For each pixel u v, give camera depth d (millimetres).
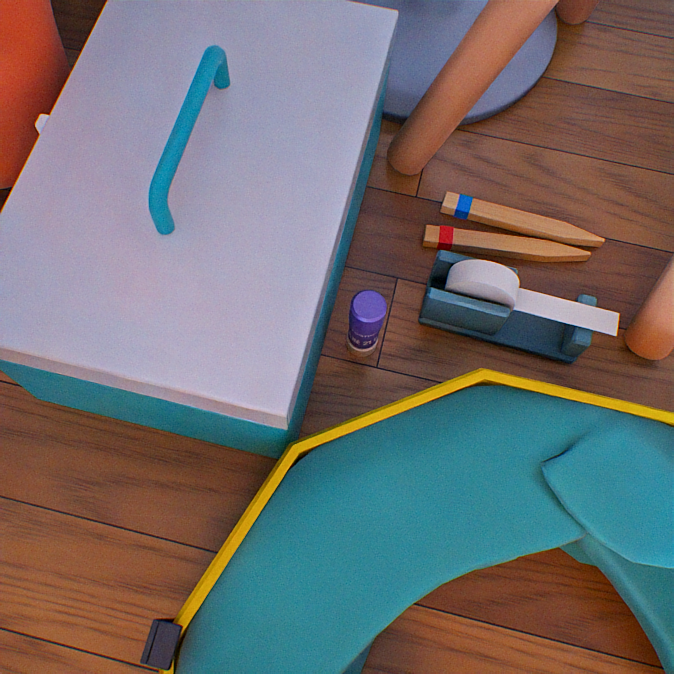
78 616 461
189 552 478
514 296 495
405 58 614
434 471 419
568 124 626
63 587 468
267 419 396
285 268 412
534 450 428
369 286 559
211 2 491
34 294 402
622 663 457
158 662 374
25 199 426
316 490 416
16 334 392
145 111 454
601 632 464
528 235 580
